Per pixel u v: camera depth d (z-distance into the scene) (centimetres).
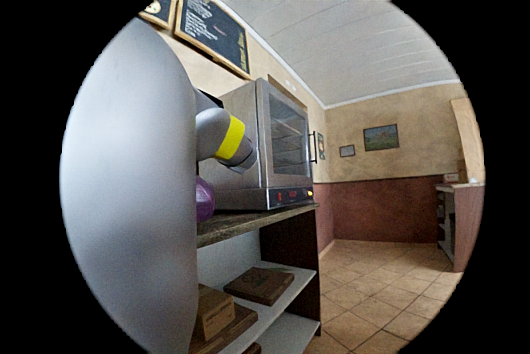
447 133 225.6
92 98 7.3
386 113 270.7
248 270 110.9
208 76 110.7
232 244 114.3
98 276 7.3
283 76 198.7
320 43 170.5
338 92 273.1
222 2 118.7
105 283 7.6
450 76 208.0
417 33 143.4
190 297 12.6
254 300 82.7
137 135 9.6
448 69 192.4
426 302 123.9
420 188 245.7
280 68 194.4
